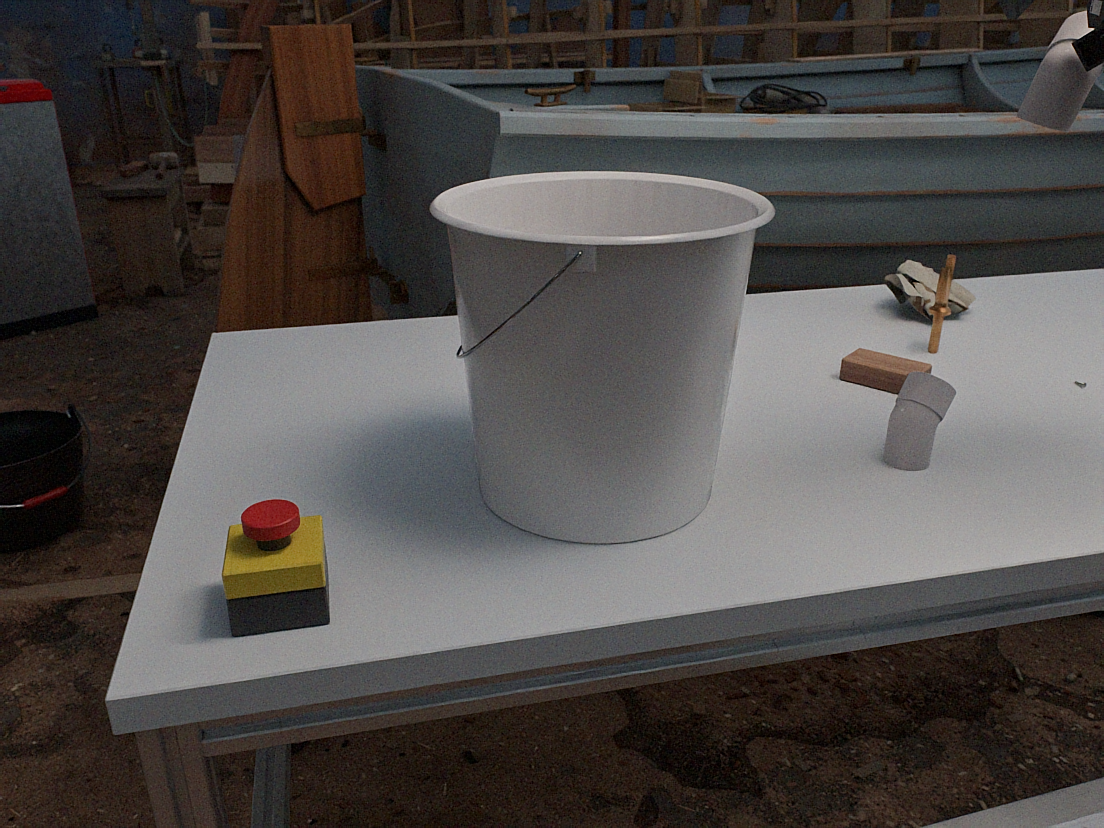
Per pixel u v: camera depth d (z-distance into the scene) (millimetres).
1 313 3349
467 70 2495
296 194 1767
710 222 833
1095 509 819
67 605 1886
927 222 1726
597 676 700
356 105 1747
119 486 2352
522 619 673
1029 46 4530
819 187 1568
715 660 719
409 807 1411
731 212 806
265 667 624
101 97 6823
